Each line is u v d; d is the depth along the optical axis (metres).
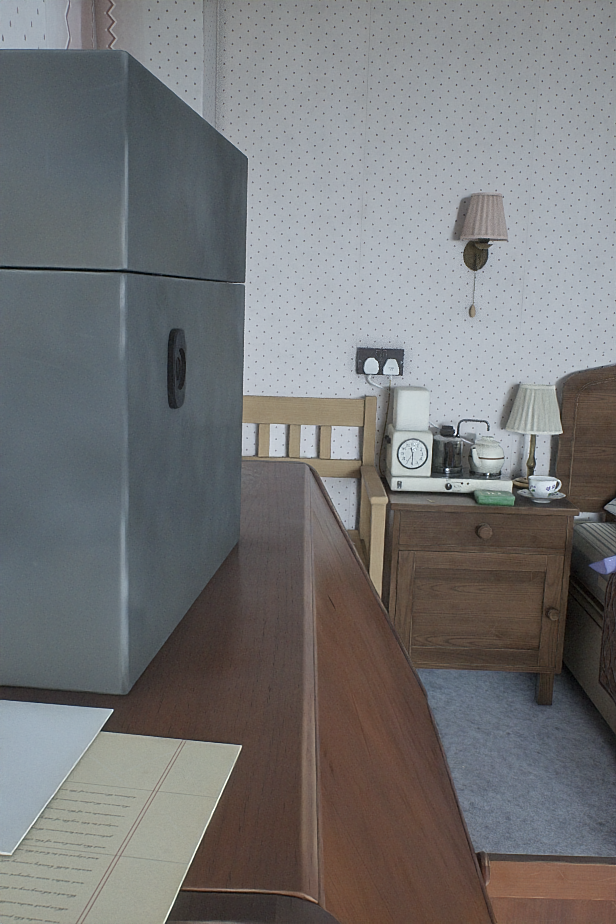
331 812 0.386
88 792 0.361
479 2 2.809
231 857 0.325
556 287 2.956
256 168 2.895
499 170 2.894
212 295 0.595
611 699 2.503
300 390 3.016
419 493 2.795
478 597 2.723
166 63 2.509
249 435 3.042
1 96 0.408
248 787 0.371
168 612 0.524
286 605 0.592
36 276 0.420
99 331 0.421
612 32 2.823
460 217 2.919
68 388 0.427
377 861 0.428
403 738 0.740
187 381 0.540
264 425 2.971
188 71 2.514
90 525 0.437
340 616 0.720
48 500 0.437
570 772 2.391
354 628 0.772
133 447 0.439
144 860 0.319
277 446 3.048
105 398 0.426
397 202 2.912
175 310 0.504
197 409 0.570
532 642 2.747
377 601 1.128
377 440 3.044
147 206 0.441
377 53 2.835
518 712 2.733
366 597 1.015
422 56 2.836
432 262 2.944
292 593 0.616
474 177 2.898
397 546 2.687
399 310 2.970
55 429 0.431
